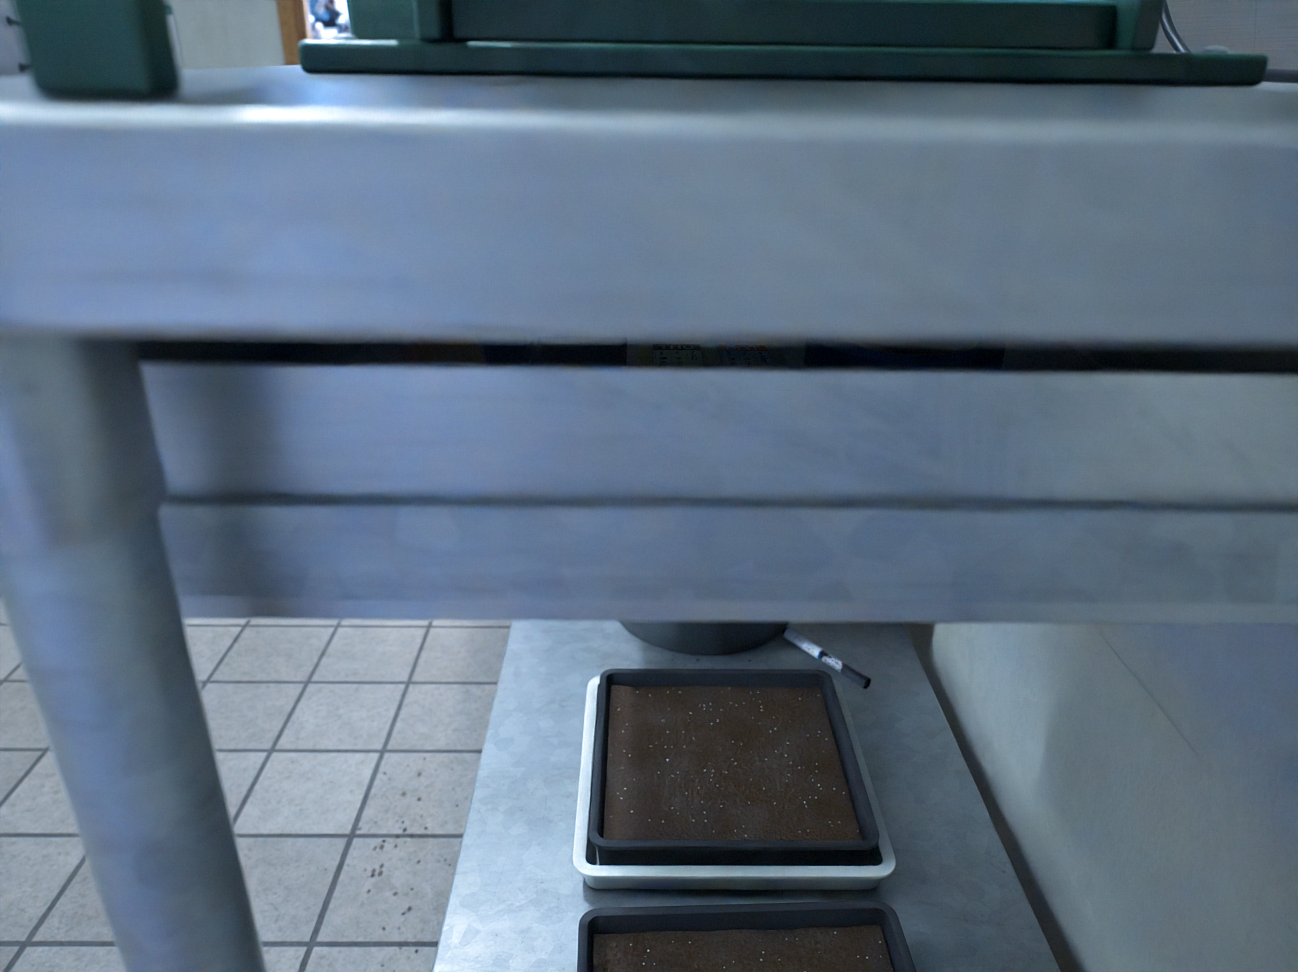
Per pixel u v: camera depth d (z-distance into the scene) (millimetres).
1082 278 169
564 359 566
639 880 859
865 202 162
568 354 575
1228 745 623
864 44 376
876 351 511
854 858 866
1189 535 299
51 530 220
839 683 1159
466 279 168
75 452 217
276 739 1349
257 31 3505
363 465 292
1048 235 165
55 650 237
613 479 295
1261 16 550
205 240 164
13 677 1472
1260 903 590
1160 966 702
